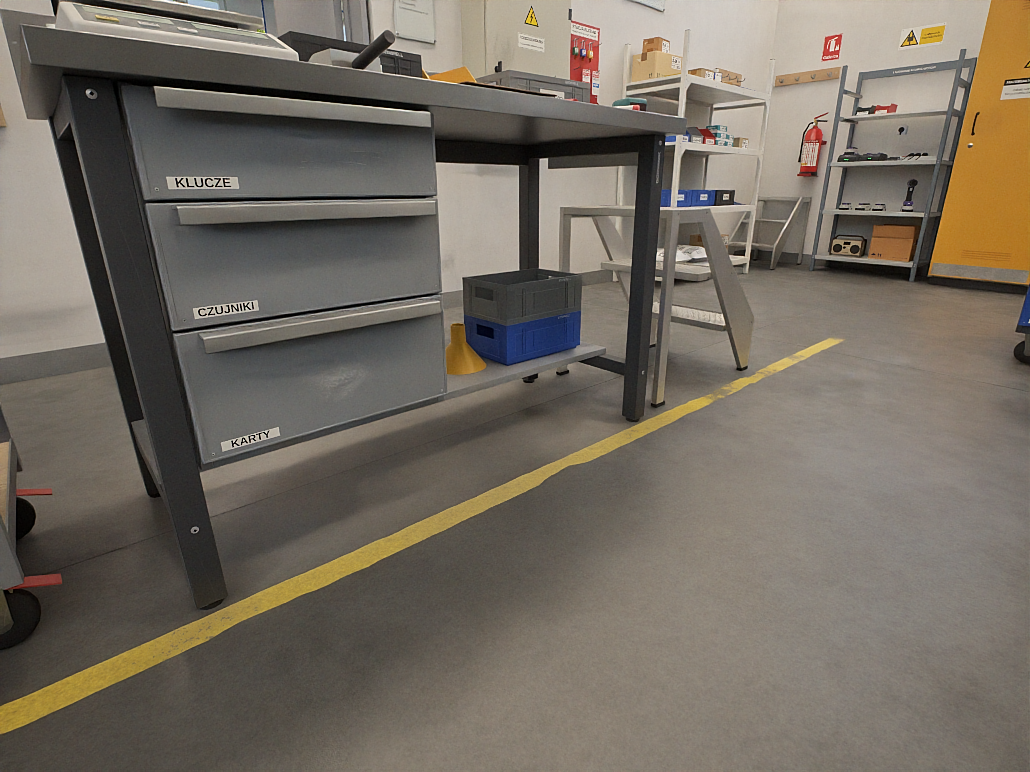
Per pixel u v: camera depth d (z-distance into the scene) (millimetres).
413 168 954
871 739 692
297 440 955
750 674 789
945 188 4208
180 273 758
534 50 2950
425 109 952
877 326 2816
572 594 951
